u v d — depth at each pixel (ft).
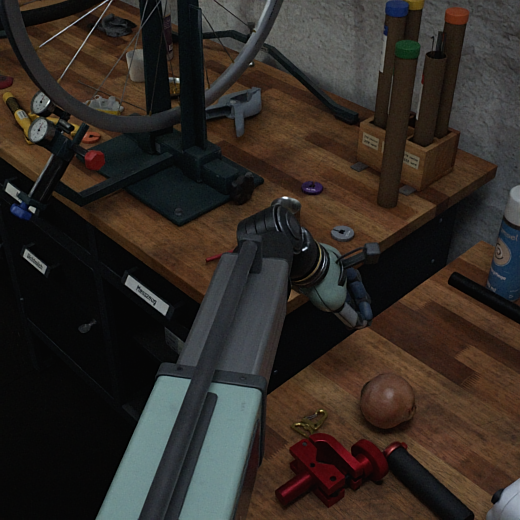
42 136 4.383
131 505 1.674
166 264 4.481
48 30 7.147
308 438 3.487
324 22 6.013
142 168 5.067
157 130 5.258
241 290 2.245
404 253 5.071
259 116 5.837
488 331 4.026
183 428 1.740
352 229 4.687
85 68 6.514
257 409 1.955
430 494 3.170
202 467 1.770
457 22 4.523
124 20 7.104
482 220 5.816
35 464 6.766
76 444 6.929
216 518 1.648
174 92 6.050
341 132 5.638
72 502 6.466
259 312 2.333
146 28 4.802
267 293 2.420
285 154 5.409
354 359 3.881
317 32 6.114
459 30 4.559
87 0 6.291
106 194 4.940
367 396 3.448
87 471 6.704
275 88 6.192
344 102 5.996
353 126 5.704
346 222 4.780
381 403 3.395
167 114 4.996
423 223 4.903
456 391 3.711
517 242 3.951
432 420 3.577
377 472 3.241
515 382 3.751
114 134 5.650
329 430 3.538
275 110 5.908
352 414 3.609
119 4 7.630
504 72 5.028
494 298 3.657
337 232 4.663
